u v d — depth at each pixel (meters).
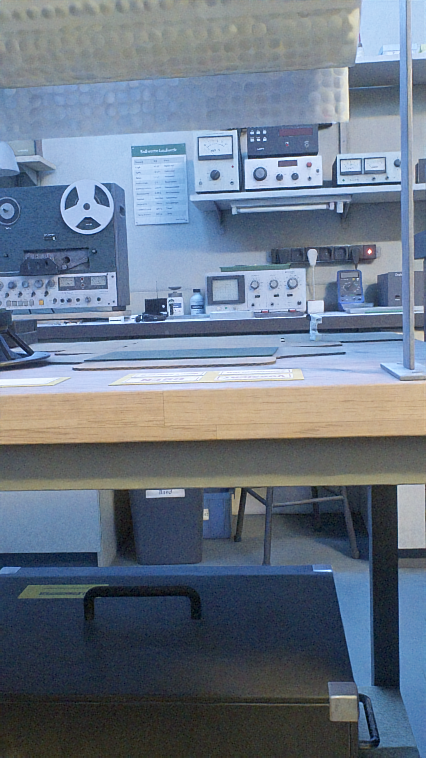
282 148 2.556
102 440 0.545
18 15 0.539
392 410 0.526
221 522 2.724
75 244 2.552
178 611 0.995
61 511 2.382
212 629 0.937
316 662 0.843
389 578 1.167
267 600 1.020
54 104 0.632
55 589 1.088
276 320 2.236
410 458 0.549
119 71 0.563
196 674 0.826
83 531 2.383
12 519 2.398
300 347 0.875
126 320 2.638
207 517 2.724
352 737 0.774
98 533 2.380
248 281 2.490
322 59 0.551
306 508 3.004
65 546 2.393
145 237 2.937
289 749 0.781
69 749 0.801
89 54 0.549
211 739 0.787
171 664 0.851
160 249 2.937
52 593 1.073
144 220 2.925
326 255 2.865
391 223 2.857
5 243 2.571
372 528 1.161
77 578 1.129
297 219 2.883
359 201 2.787
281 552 2.563
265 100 0.618
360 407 0.528
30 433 0.549
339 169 2.547
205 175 2.590
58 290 2.573
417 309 2.359
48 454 0.571
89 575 1.140
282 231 2.892
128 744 0.795
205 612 0.989
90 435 0.546
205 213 2.908
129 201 2.927
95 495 2.367
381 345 0.900
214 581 1.096
